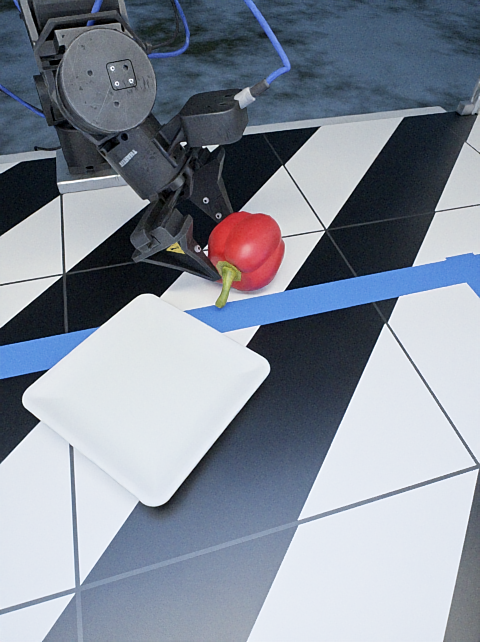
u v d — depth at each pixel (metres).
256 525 0.312
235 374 0.378
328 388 0.388
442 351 0.418
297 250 0.508
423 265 0.497
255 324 0.434
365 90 2.858
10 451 0.343
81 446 0.322
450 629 0.274
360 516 0.318
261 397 0.381
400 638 0.271
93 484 0.328
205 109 0.335
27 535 0.304
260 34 3.527
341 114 2.618
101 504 0.319
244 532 0.309
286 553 0.301
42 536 0.304
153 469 0.322
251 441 0.354
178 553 0.299
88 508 0.317
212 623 0.274
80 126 0.325
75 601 0.279
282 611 0.279
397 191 0.593
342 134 0.695
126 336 0.401
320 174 0.616
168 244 0.362
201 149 0.460
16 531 0.305
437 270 0.492
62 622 0.272
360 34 3.595
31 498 0.320
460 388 0.391
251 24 3.689
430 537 0.310
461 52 3.387
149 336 0.403
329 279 0.478
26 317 0.433
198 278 0.474
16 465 0.336
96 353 0.385
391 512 0.320
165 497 0.301
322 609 0.280
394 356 0.413
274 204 0.566
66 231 0.521
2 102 2.620
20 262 0.484
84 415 0.349
